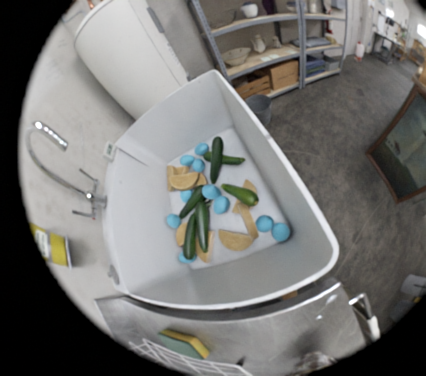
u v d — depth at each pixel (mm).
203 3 659
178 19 704
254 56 1184
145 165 496
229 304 99
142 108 509
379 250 467
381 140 686
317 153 1065
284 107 1415
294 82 1440
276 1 802
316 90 1447
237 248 371
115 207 250
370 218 650
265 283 138
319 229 146
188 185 484
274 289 110
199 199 486
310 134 1172
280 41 1270
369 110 1106
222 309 398
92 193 200
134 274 162
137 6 170
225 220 455
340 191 854
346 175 896
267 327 64
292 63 1203
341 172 922
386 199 652
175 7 581
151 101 510
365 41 1449
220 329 67
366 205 717
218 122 621
